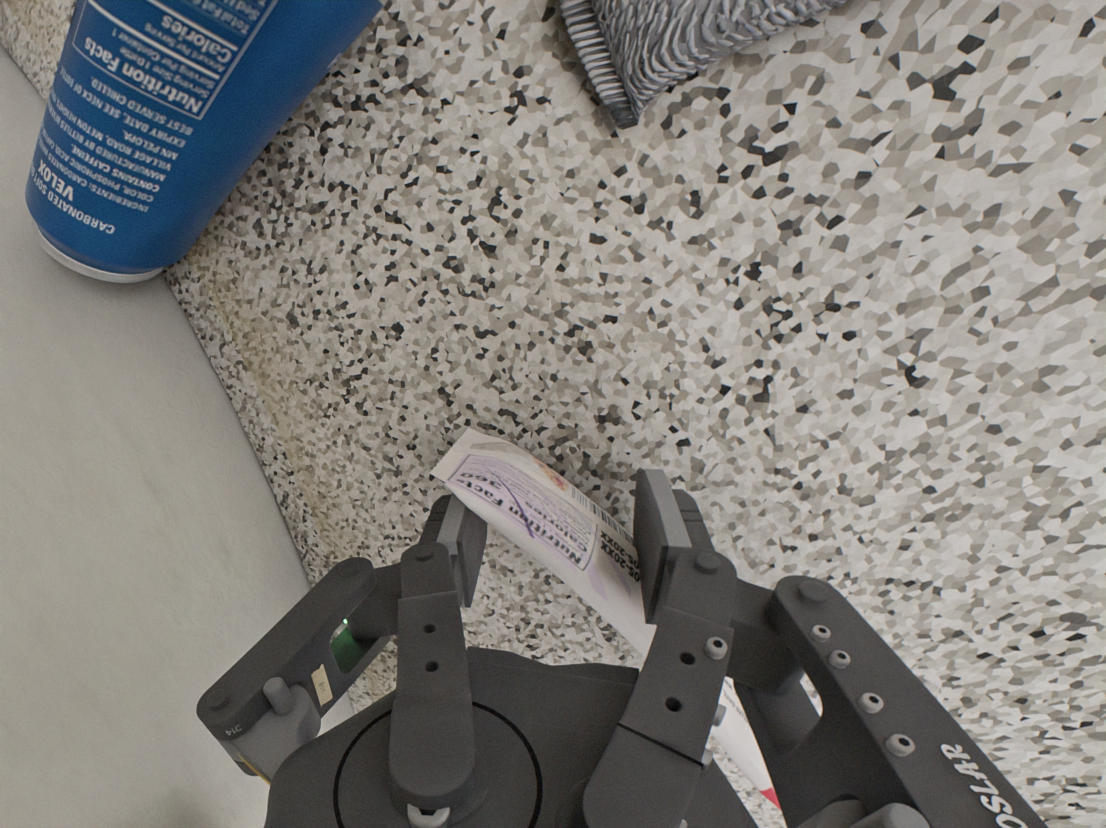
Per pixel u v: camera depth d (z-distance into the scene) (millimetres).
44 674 146
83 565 148
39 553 139
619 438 65
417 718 52
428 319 88
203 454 169
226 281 125
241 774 208
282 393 147
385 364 108
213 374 166
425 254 74
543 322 64
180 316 152
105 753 164
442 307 82
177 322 152
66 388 134
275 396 150
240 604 191
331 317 109
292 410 149
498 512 78
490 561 123
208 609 181
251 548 190
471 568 90
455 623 61
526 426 86
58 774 154
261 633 201
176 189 73
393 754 50
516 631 129
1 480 128
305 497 176
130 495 154
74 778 158
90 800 163
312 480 166
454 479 83
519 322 69
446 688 54
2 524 131
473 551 91
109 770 166
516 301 65
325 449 150
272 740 83
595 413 67
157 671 172
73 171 68
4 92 85
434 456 117
